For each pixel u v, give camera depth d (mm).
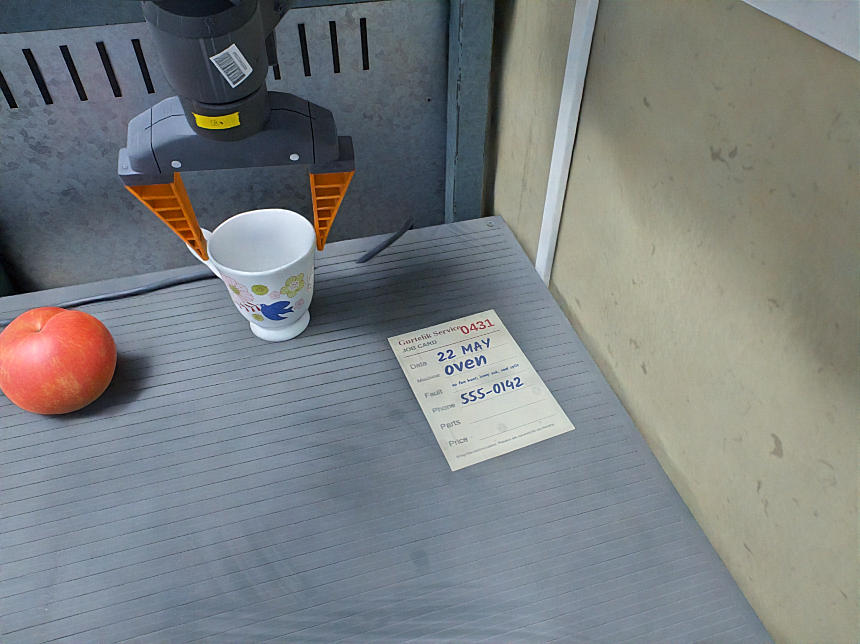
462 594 405
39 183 638
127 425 499
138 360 549
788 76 311
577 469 472
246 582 410
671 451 481
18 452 481
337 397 520
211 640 385
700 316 414
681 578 413
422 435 494
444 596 404
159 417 504
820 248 312
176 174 448
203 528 436
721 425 415
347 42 629
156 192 449
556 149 546
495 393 523
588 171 522
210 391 525
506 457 479
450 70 648
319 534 434
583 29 467
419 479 465
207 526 438
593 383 532
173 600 401
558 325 582
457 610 398
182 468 471
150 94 611
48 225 671
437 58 666
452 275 633
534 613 397
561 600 403
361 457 478
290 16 598
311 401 517
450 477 466
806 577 366
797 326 336
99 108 606
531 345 564
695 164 390
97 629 389
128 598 402
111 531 435
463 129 670
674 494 457
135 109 616
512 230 719
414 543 430
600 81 478
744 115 343
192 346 561
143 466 472
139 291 605
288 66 629
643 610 398
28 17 499
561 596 405
